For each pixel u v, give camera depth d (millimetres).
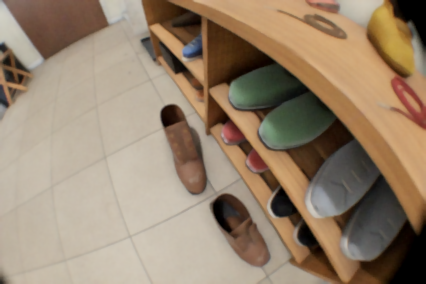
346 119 98
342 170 197
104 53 1023
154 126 639
